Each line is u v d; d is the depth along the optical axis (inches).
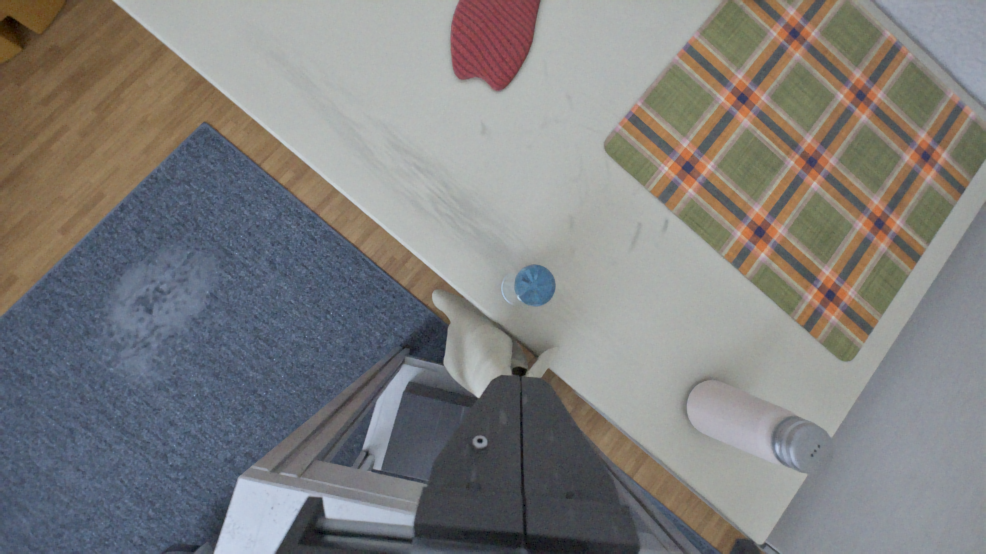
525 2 14.26
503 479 5.00
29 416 37.09
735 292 14.82
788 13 15.87
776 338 14.90
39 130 39.05
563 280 14.05
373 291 41.69
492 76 14.00
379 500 11.44
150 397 38.44
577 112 14.56
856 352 15.18
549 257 14.05
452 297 20.04
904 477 14.13
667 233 14.66
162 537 37.73
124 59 40.46
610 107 14.73
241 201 40.71
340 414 17.33
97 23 40.38
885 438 15.47
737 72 15.40
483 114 14.12
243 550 10.64
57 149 39.12
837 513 15.04
